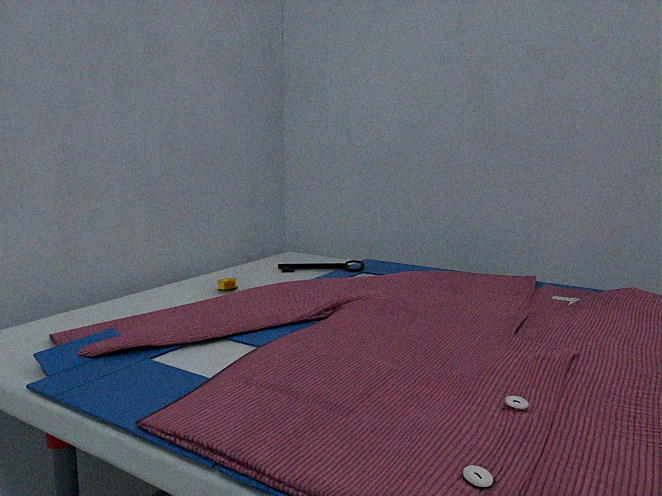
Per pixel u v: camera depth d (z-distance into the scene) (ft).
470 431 1.115
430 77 2.810
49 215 2.132
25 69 2.002
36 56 2.031
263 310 1.985
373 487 0.937
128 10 2.343
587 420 1.209
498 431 1.123
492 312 1.979
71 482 1.864
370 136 3.051
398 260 3.077
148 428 1.188
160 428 1.164
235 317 1.906
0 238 1.986
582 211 2.517
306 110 3.259
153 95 2.497
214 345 1.744
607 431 1.163
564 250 2.585
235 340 1.773
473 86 2.698
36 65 2.034
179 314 1.947
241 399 1.280
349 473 0.994
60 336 1.731
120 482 2.571
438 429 1.122
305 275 2.705
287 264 2.828
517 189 2.659
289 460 1.036
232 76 2.930
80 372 1.513
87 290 2.309
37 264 2.112
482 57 2.653
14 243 2.030
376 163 3.057
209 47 2.765
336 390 1.320
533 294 2.309
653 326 1.847
